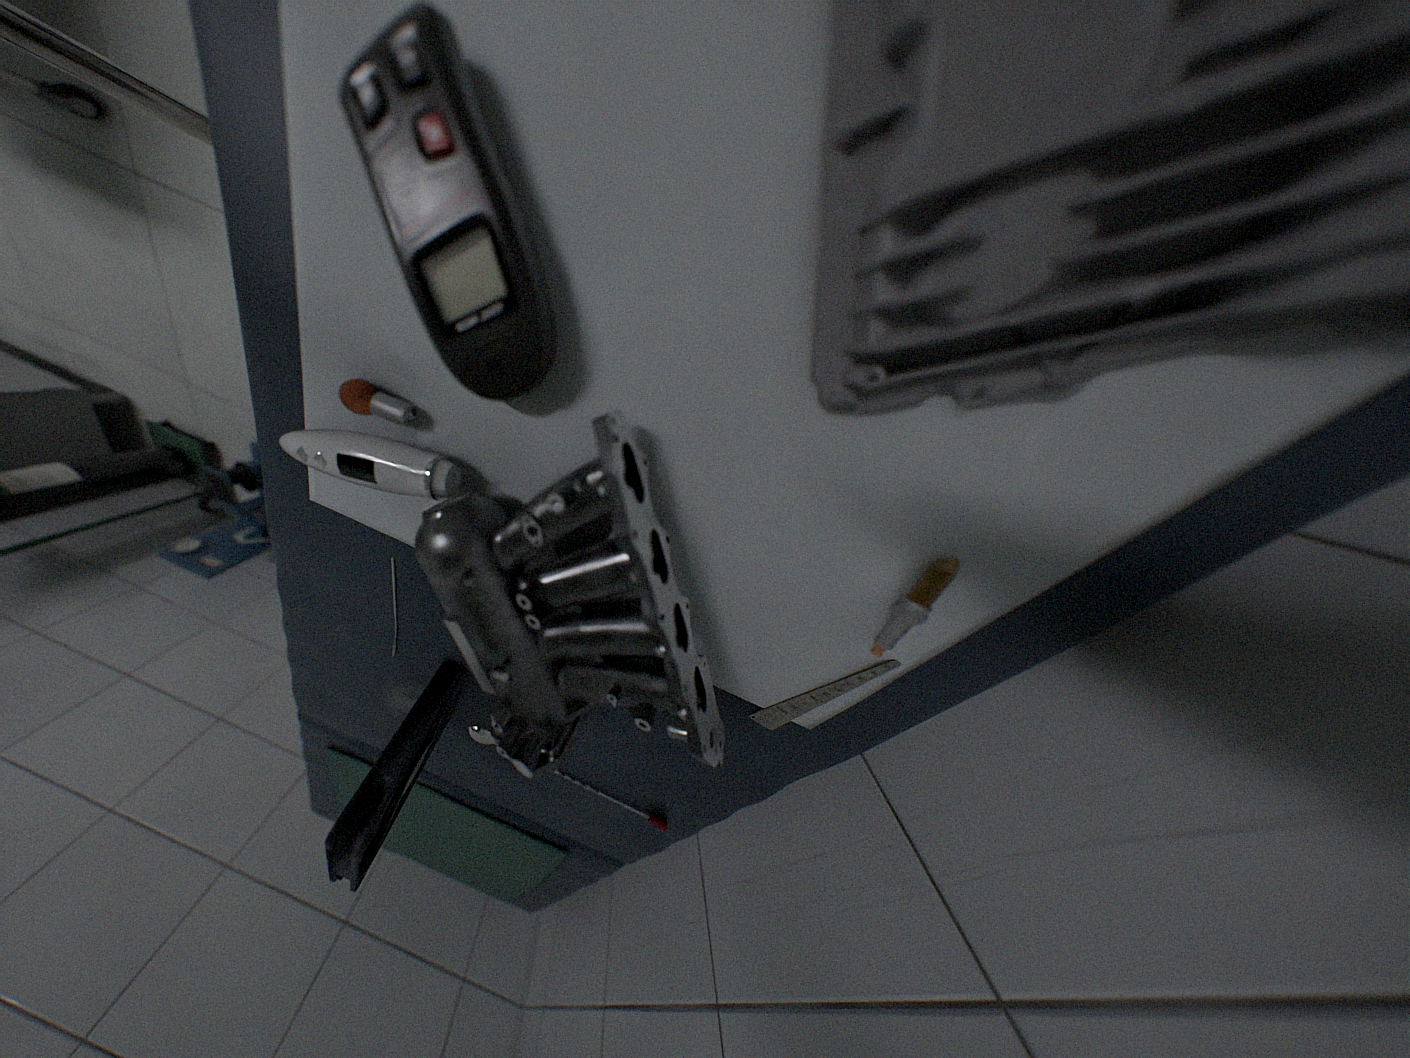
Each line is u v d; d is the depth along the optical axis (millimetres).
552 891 604
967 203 100
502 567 181
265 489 279
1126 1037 154
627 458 167
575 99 126
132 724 797
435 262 142
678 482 188
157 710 833
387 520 254
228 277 913
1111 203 101
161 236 902
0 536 1020
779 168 123
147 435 1289
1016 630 188
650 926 453
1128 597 168
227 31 144
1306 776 143
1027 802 208
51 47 246
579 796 403
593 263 149
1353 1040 119
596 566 174
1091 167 95
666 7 112
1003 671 202
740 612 220
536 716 200
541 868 545
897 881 247
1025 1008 179
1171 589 163
